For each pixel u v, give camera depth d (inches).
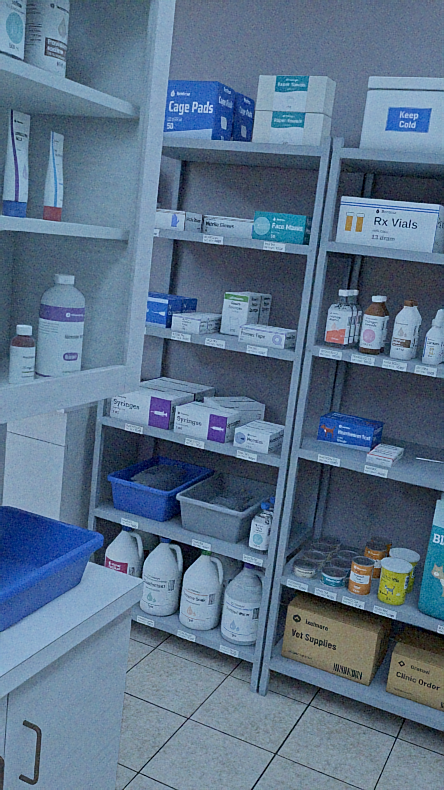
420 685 98.84
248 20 112.32
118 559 115.23
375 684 102.52
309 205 112.08
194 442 105.63
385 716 105.12
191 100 102.02
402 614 96.18
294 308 115.18
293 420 99.29
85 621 49.79
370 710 106.10
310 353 96.77
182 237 102.38
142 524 111.33
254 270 117.14
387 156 89.53
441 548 93.95
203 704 103.06
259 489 119.64
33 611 49.64
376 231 92.36
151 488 110.85
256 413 114.63
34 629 47.78
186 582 110.91
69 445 111.89
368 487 113.93
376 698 99.31
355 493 114.93
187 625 111.34
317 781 90.76
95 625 51.05
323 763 94.06
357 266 108.76
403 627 114.49
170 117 103.67
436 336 90.75
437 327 91.06
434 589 94.97
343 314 95.16
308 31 108.77
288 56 110.48
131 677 107.33
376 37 104.90
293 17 109.42
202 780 88.70
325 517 117.52
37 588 48.90
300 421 98.58
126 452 127.02
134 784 86.81
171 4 48.71
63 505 113.41
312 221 94.40
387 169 98.56
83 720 53.46
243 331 101.25
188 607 110.86
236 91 114.56
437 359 91.42
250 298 105.33
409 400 109.58
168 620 113.00
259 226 98.43
